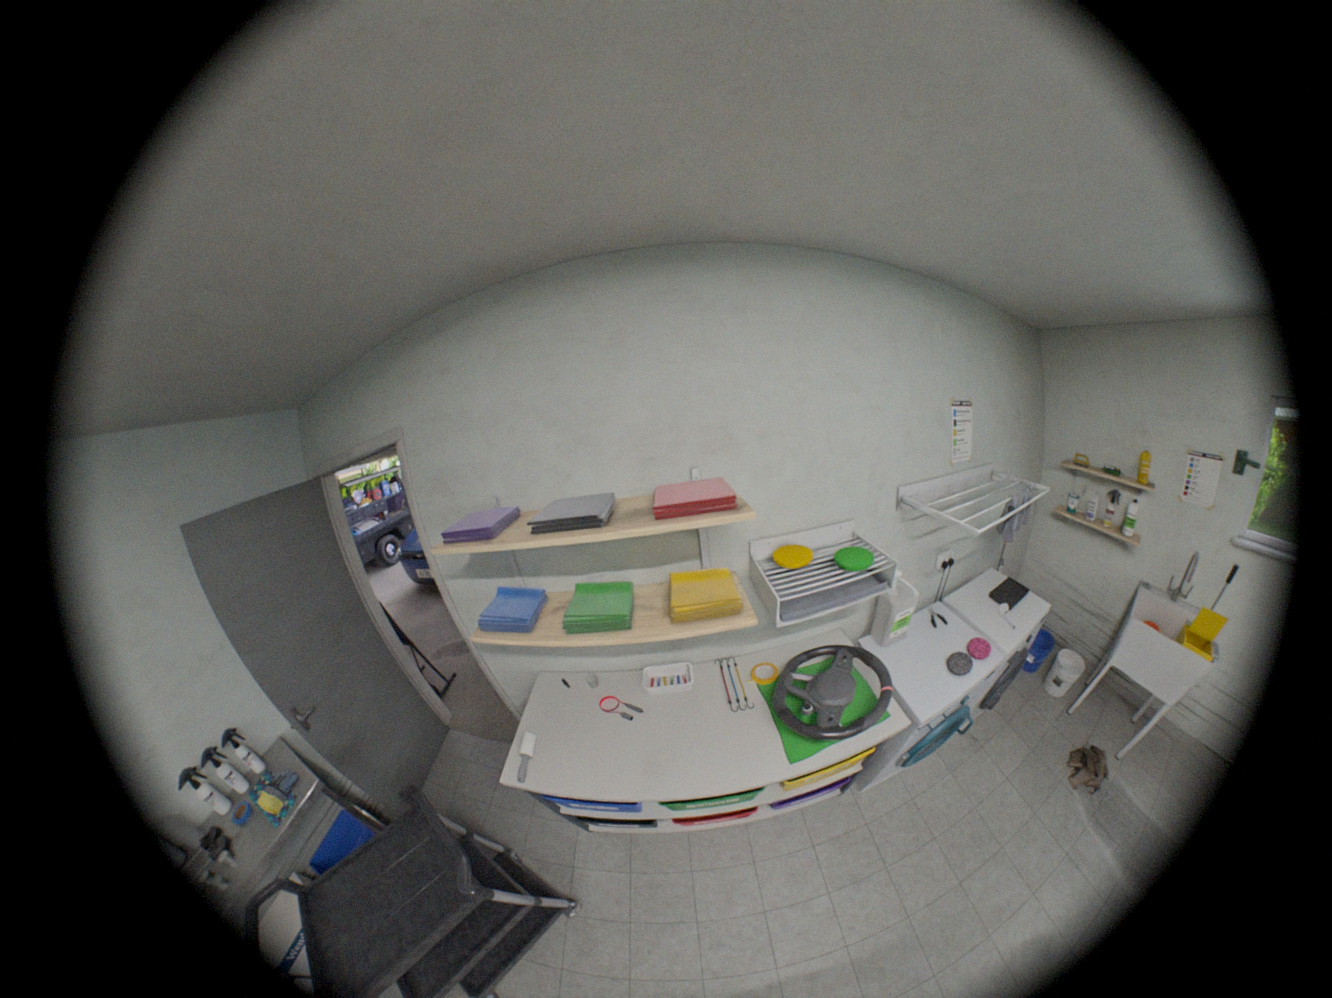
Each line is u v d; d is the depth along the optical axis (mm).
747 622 758
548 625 826
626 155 354
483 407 879
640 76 148
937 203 335
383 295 503
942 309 848
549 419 905
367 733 620
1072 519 768
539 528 712
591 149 316
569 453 933
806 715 721
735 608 783
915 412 955
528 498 958
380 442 855
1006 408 970
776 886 380
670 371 893
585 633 786
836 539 1039
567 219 555
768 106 208
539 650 1110
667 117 252
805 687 898
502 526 778
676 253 800
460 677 1917
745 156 368
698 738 774
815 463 980
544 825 768
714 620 789
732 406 925
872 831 498
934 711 574
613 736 803
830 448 971
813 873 395
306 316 310
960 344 887
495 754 1219
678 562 1035
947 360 906
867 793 738
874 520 1047
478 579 1021
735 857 597
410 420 863
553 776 607
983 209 252
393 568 4223
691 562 1037
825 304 854
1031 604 689
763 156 361
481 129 171
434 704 1327
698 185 486
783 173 414
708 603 799
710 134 303
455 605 1048
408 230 326
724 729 797
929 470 1016
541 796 639
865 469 996
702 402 919
